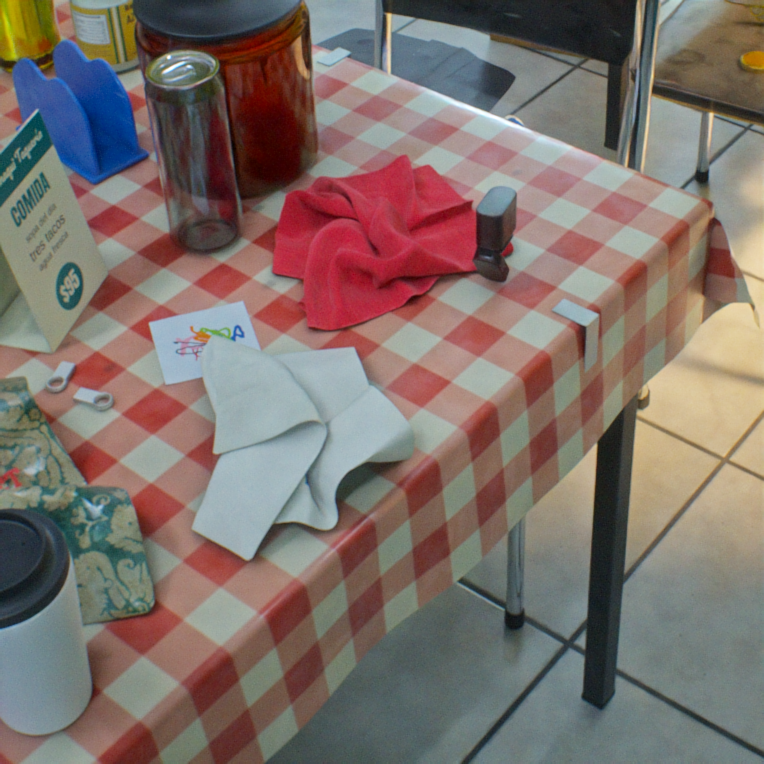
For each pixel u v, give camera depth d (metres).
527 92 2.853
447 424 1.047
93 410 1.058
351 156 1.334
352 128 1.373
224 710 0.890
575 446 1.189
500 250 1.152
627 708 1.696
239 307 1.155
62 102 1.282
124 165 1.316
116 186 1.297
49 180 1.113
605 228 1.240
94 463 1.014
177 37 1.166
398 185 1.283
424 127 1.373
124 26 1.432
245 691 0.903
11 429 0.977
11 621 0.746
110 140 1.349
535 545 1.908
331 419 0.995
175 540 0.956
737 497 1.974
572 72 2.916
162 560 0.941
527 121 2.766
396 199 1.274
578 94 2.846
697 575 1.863
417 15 1.814
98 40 1.431
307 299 1.146
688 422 2.096
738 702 1.700
